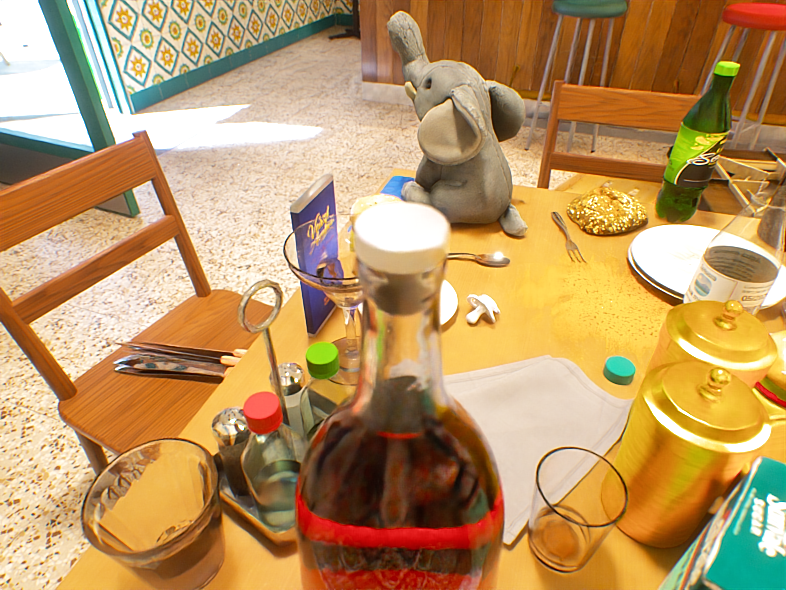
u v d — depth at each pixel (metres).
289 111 3.444
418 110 0.735
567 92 1.207
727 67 0.671
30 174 2.416
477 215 0.760
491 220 0.777
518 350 0.581
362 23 3.344
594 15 2.345
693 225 0.801
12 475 1.286
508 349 0.582
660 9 2.765
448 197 0.751
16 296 1.858
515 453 0.471
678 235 0.739
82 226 2.250
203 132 3.134
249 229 2.231
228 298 1.123
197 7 3.726
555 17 2.954
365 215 0.205
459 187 0.741
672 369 0.362
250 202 2.426
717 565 0.224
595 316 0.626
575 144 2.992
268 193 2.499
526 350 0.581
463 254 0.718
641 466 0.370
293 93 3.756
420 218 0.203
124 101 3.329
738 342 0.382
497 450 0.475
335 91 3.795
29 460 1.320
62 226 2.250
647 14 2.797
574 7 2.360
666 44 2.847
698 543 0.285
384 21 3.291
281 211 2.357
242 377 0.548
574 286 0.674
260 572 0.390
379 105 3.543
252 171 2.698
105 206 2.322
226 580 0.386
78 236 2.185
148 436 0.837
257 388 0.536
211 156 2.852
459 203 0.749
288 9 4.790
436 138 0.716
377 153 2.886
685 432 0.330
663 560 0.398
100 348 1.646
